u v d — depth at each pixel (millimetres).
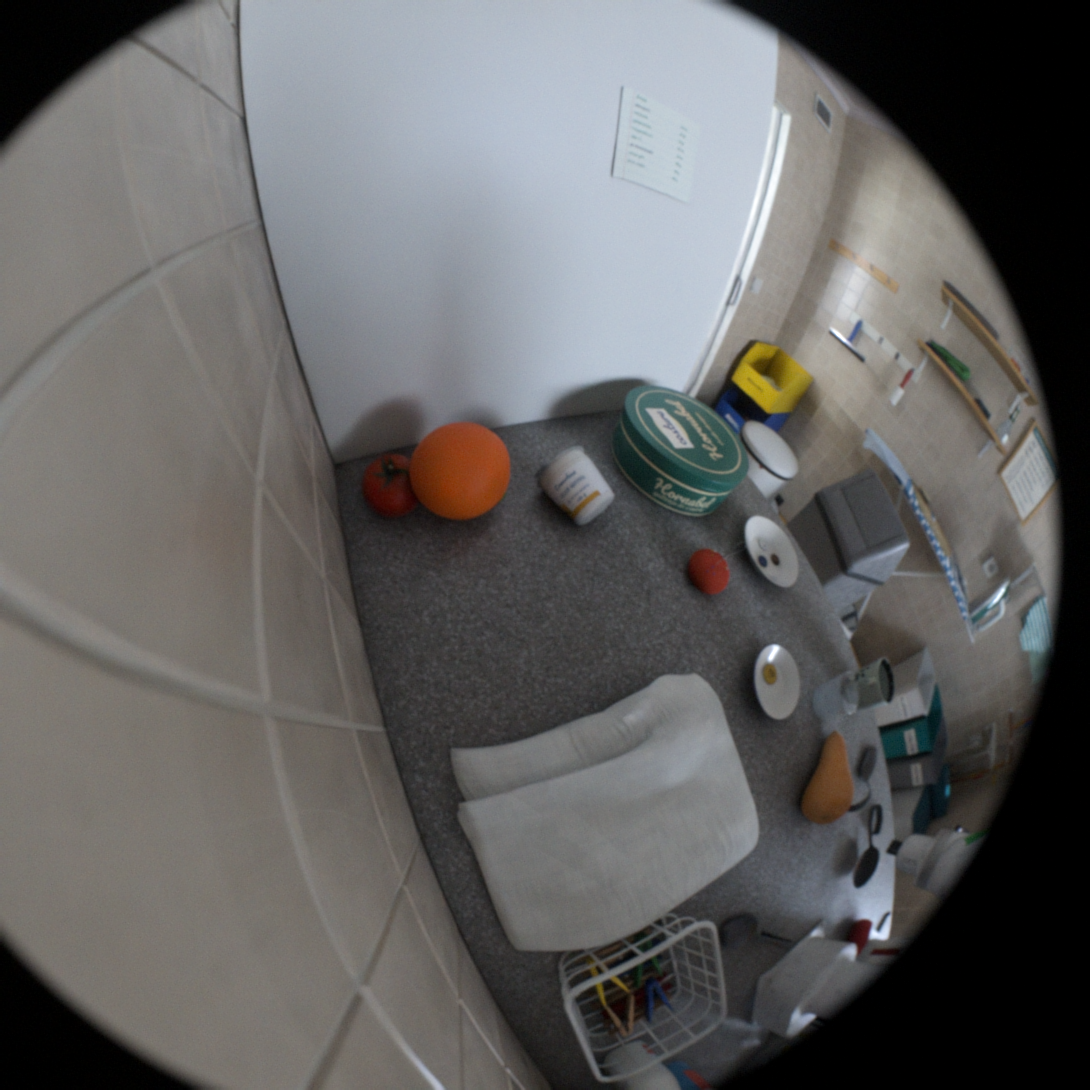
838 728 210
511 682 283
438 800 228
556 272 284
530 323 335
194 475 82
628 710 222
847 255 466
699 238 248
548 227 238
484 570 341
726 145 120
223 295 108
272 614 119
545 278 289
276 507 161
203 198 70
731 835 146
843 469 1037
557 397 444
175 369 72
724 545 358
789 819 170
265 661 101
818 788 156
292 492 194
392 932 79
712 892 148
